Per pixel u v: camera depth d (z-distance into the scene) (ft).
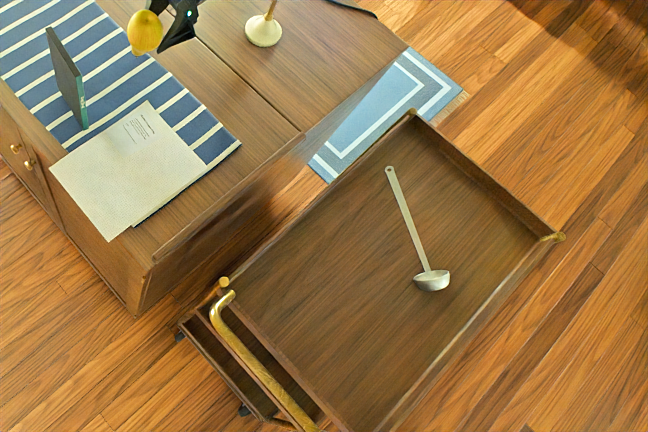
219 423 5.276
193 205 3.094
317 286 3.133
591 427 5.382
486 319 2.975
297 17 3.712
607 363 5.657
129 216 3.038
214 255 5.986
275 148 3.272
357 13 3.751
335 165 6.494
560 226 6.304
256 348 3.930
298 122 3.356
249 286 3.118
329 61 3.565
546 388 5.529
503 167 6.605
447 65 7.229
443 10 7.640
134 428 5.227
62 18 3.616
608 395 5.519
